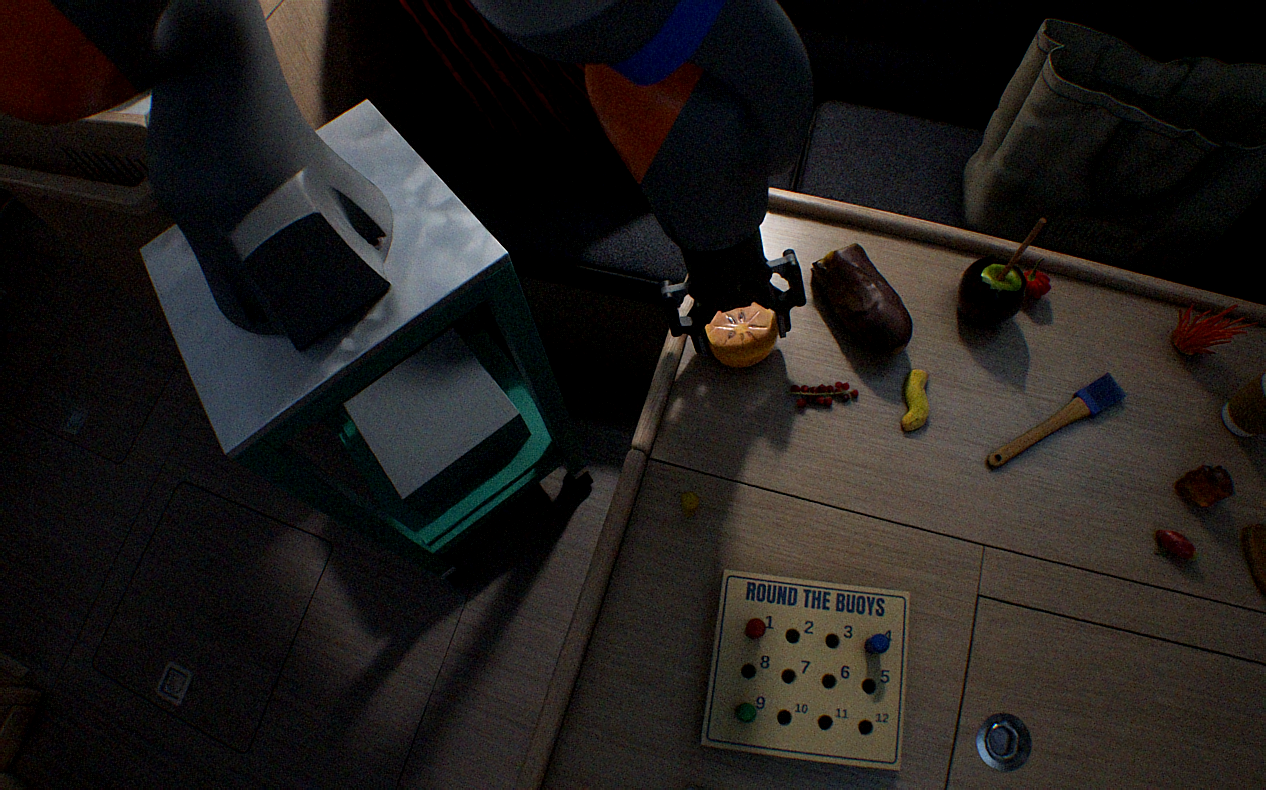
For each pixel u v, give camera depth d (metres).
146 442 1.586
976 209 1.033
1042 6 0.981
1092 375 0.675
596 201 1.176
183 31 0.456
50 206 1.041
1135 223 0.921
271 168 0.584
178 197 0.565
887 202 1.115
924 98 1.201
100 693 1.311
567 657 0.585
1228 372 0.658
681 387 0.715
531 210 1.180
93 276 1.871
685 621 0.610
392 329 0.699
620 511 0.640
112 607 1.399
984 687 0.555
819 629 0.573
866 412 0.683
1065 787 0.508
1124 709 0.529
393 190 0.789
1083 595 0.578
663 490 0.668
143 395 1.651
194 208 0.572
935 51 1.116
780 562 0.625
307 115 0.966
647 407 0.689
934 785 0.524
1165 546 0.581
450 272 0.724
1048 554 0.599
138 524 1.487
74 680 1.327
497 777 1.192
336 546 1.422
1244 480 0.604
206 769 1.228
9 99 0.396
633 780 0.553
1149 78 0.878
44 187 0.817
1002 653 0.565
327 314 0.688
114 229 1.040
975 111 1.187
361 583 1.382
